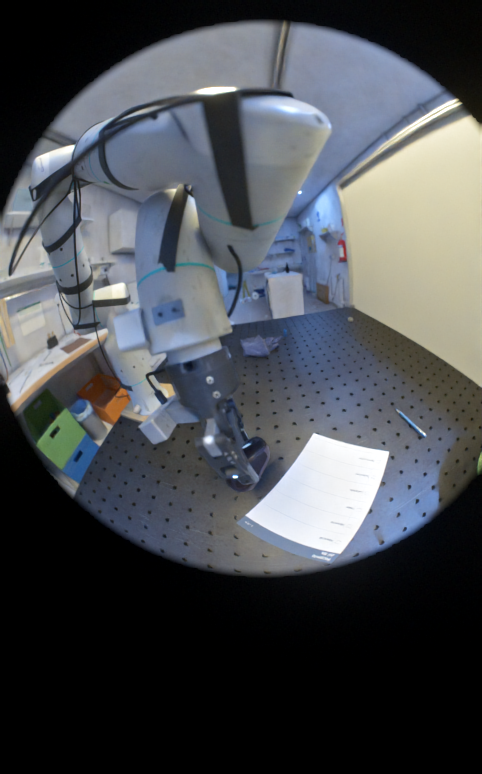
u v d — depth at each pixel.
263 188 0.084
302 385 0.488
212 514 0.094
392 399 0.313
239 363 0.666
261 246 0.168
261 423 0.357
